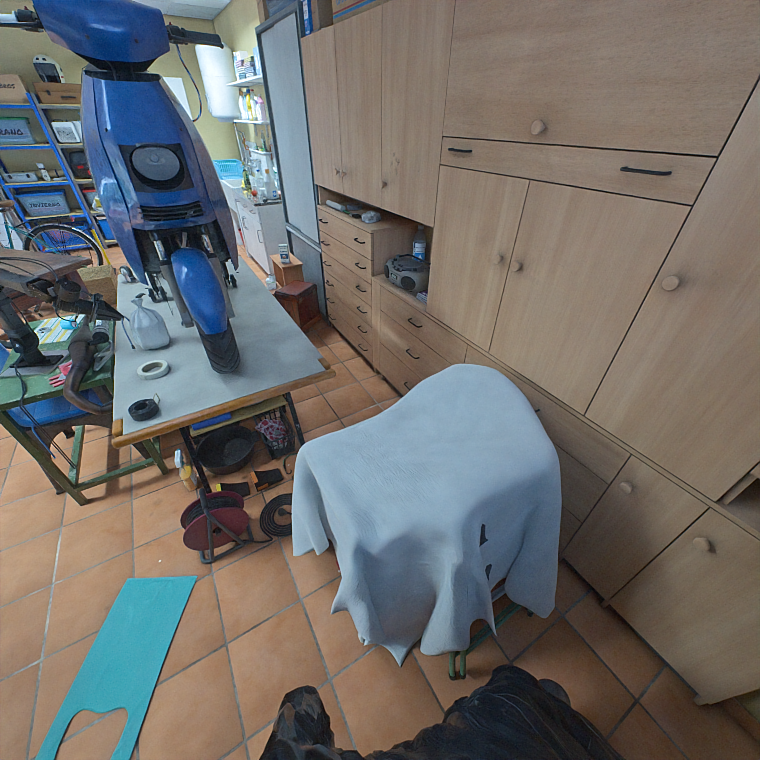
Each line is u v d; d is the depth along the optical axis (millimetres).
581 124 929
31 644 1320
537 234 1142
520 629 1371
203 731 1138
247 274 2331
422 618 1254
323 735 680
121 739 1118
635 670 1272
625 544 1223
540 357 1287
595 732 685
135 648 1311
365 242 2167
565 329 1162
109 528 1690
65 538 1649
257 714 1171
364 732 1139
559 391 1261
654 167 826
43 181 4499
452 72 1227
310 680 1243
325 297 3216
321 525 1235
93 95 980
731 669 1041
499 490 897
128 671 1257
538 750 563
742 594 951
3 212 3393
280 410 2143
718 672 1078
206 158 1193
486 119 1169
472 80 1169
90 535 1662
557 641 1341
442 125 1343
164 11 4387
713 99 709
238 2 3792
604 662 1292
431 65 1298
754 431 819
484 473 917
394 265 2066
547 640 1343
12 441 2131
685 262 832
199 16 4605
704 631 1076
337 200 2678
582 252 1034
